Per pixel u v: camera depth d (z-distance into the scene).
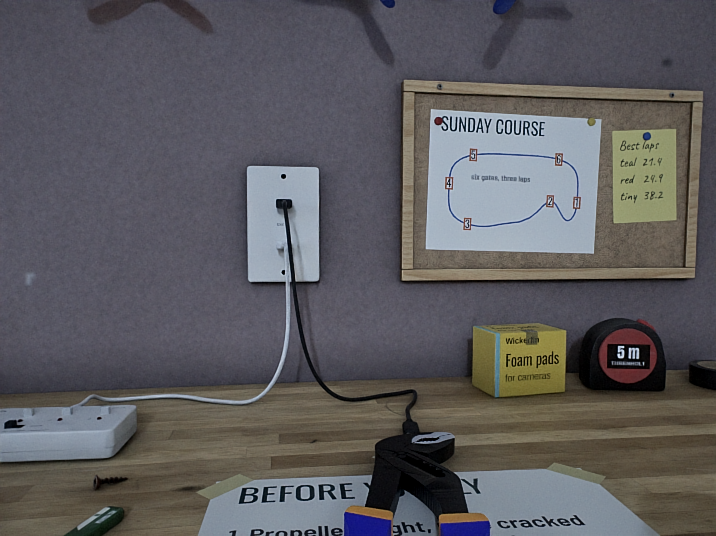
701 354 0.652
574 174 0.606
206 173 0.558
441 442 0.369
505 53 0.596
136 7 0.540
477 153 0.589
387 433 0.423
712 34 0.630
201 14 0.549
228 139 0.559
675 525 0.293
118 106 0.542
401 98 0.579
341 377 0.591
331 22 0.567
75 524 0.292
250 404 0.494
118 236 0.550
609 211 0.615
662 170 0.621
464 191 0.589
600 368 0.541
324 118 0.572
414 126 0.577
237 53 0.556
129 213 0.550
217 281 0.566
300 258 0.565
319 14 0.565
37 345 0.545
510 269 0.598
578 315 0.627
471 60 0.591
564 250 0.610
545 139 0.599
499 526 0.289
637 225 0.621
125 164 0.547
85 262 0.547
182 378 0.567
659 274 0.624
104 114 0.541
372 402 0.500
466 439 0.411
